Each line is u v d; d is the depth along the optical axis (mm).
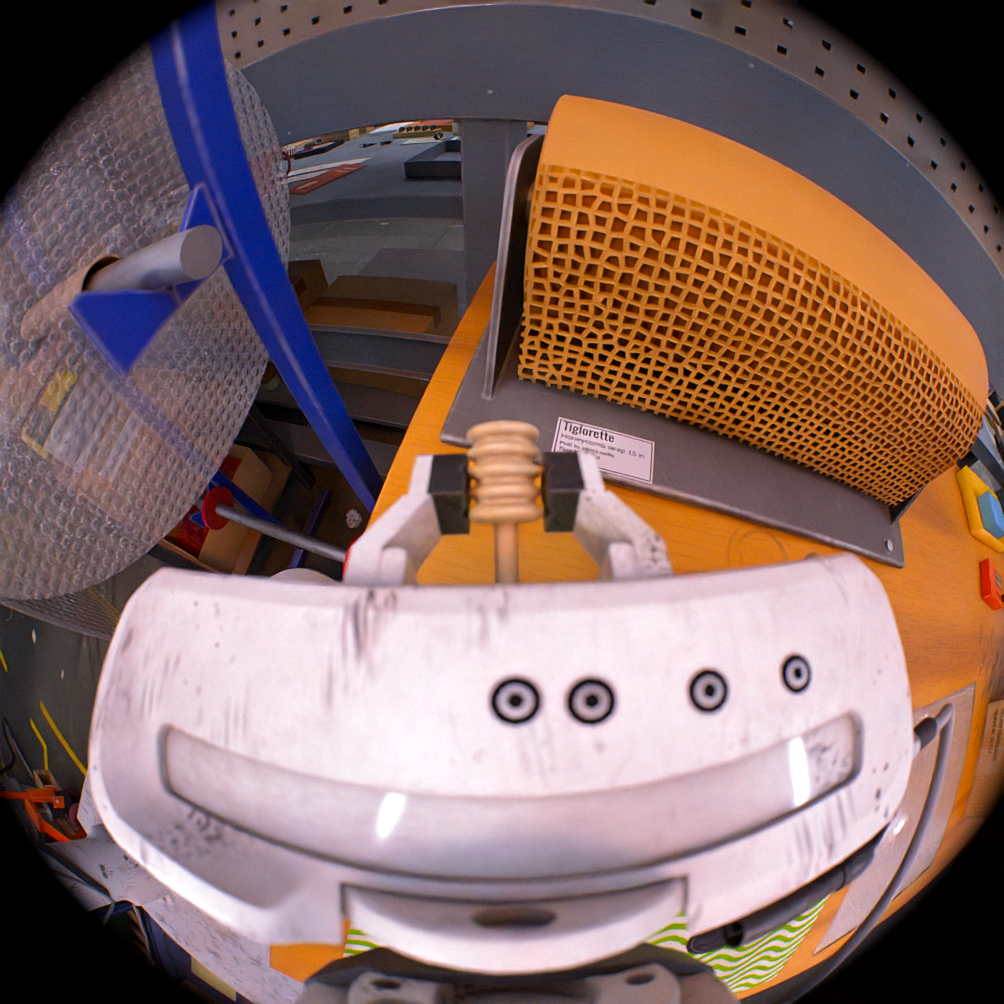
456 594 68
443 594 68
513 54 152
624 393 237
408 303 954
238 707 51
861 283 112
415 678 57
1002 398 151
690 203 124
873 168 105
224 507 615
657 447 253
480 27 124
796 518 232
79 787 503
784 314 142
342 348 763
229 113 75
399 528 88
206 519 591
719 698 51
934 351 106
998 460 282
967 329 90
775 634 58
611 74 154
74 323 112
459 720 53
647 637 60
